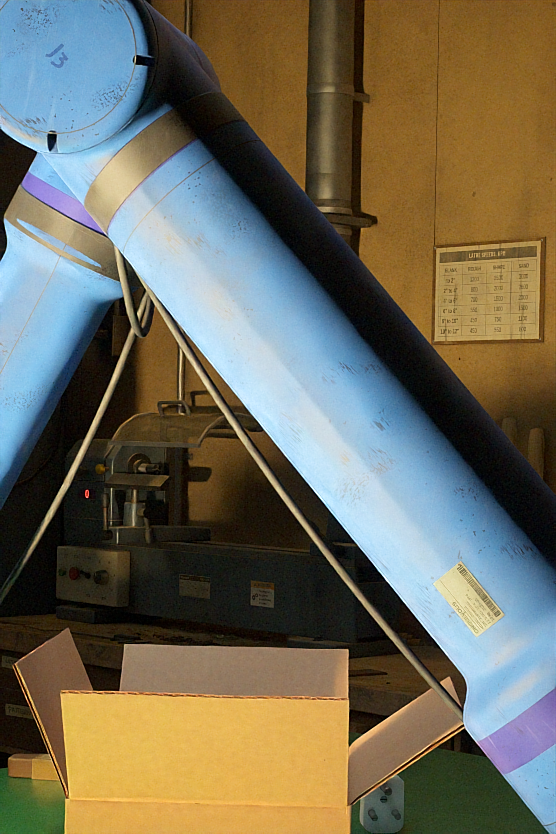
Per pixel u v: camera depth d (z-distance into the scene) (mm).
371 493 1159
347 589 3634
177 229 1179
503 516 1146
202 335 1198
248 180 1184
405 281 4043
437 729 1420
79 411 4880
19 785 2275
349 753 1597
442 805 2205
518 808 2197
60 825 2054
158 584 4052
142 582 4092
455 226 3941
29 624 4108
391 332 1175
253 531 4383
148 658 1702
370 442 1154
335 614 3656
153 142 1181
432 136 3993
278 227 1177
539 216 3777
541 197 3774
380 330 1172
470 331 3899
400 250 4055
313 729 1337
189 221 1176
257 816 1379
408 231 4039
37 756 2332
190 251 1178
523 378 3800
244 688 1678
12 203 1372
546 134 3768
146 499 4227
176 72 1202
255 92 4405
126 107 1169
